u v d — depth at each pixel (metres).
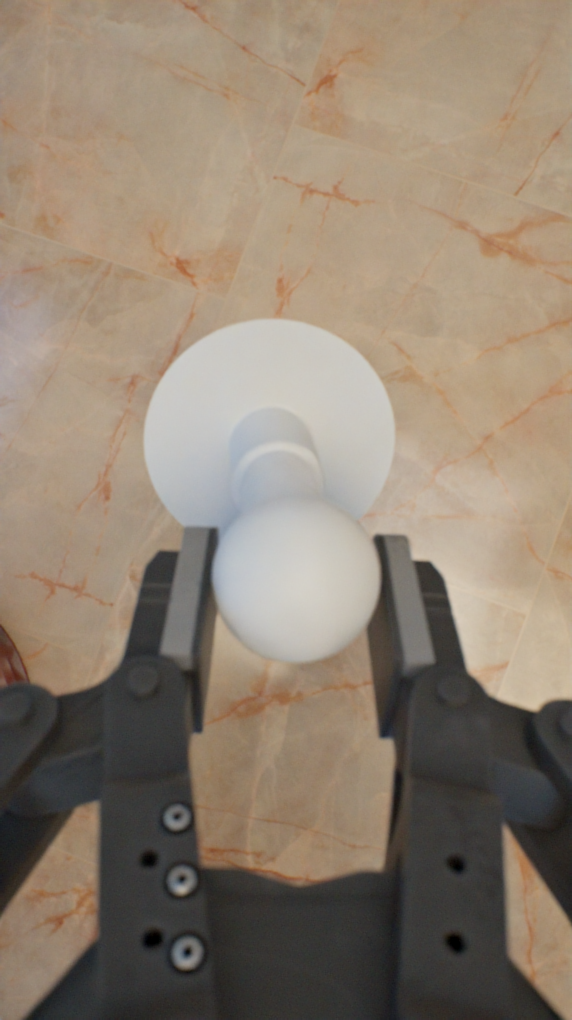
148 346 0.319
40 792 0.105
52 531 0.318
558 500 0.306
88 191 0.322
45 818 0.109
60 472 0.319
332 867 0.307
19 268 0.323
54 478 0.319
